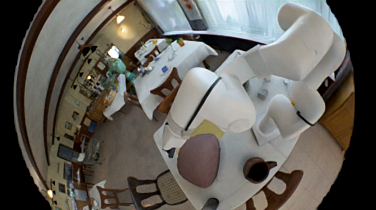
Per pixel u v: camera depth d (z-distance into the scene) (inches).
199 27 70.17
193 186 19.16
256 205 19.94
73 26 31.31
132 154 73.63
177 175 22.67
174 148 9.98
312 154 14.99
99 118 136.99
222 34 56.92
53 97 56.73
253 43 44.48
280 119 9.00
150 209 20.32
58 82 59.22
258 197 22.26
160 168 55.40
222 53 81.51
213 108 5.50
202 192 17.31
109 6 59.03
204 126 26.89
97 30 82.66
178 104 6.57
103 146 110.05
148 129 79.21
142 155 67.97
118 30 126.87
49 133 58.22
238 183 14.97
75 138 143.77
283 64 4.01
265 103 20.80
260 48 5.14
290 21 3.09
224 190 15.45
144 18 139.61
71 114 130.87
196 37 81.87
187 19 70.28
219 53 83.46
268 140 16.06
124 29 127.06
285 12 3.04
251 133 19.55
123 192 54.82
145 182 30.24
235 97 5.52
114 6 69.03
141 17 135.56
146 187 50.90
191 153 19.51
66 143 122.50
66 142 124.23
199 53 52.62
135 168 64.17
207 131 25.70
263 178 9.47
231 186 15.31
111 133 112.40
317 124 18.86
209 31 67.85
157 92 47.22
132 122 96.67
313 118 4.32
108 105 77.83
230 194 14.23
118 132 103.04
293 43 2.79
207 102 5.34
